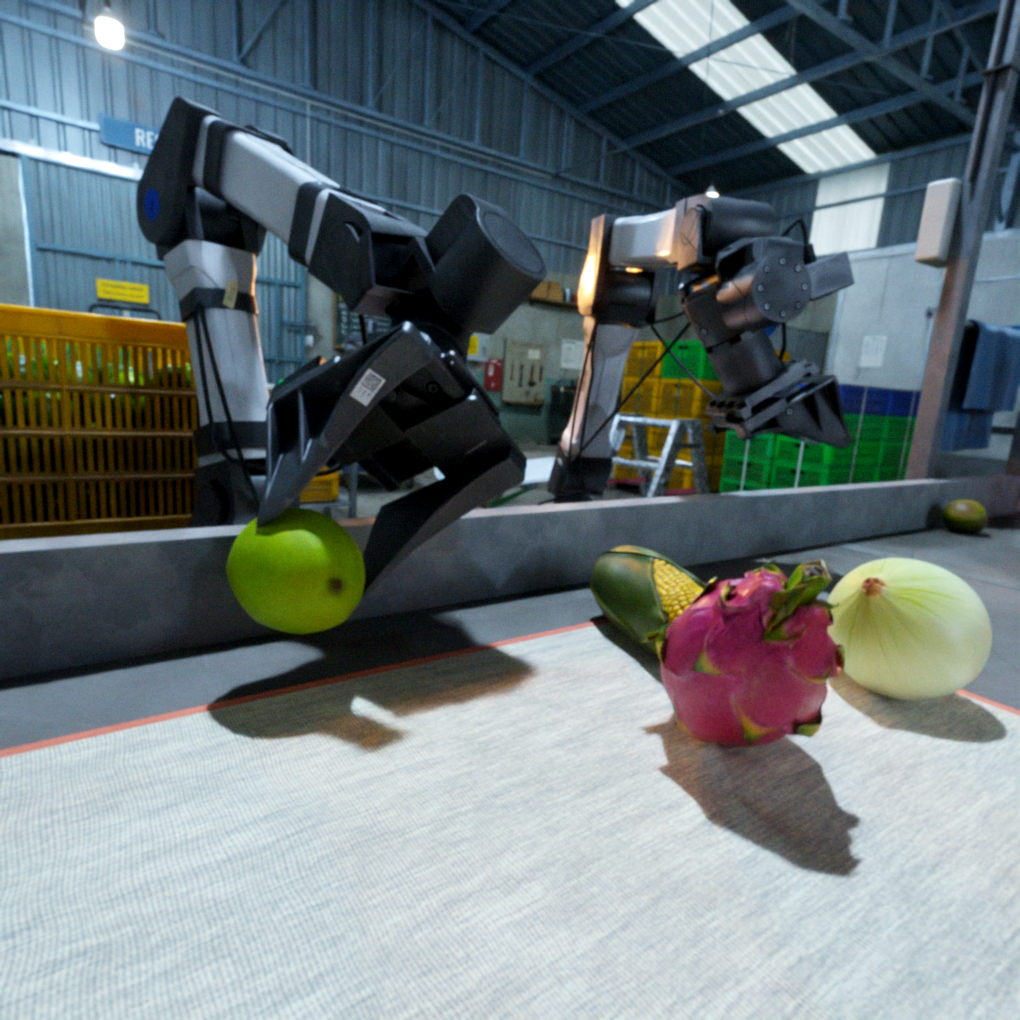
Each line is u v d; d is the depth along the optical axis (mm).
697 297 616
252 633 417
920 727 352
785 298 542
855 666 374
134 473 898
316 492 3313
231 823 243
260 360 602
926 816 276
